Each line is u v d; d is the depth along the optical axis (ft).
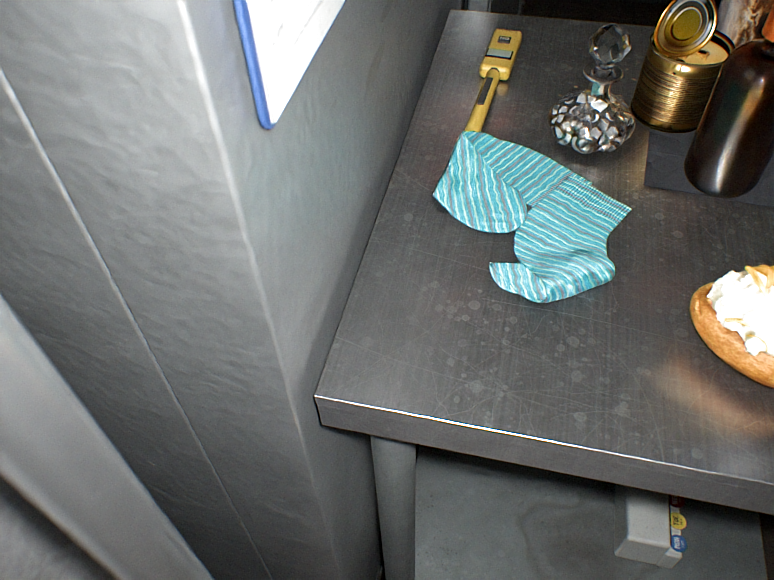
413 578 2.853
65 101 0.963
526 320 1.664
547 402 1.509
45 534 0.800
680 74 1.989
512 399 1.516
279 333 1.344
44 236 1.239
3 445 0.458
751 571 3.179
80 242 1.226
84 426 0.524
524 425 1.472
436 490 3.489
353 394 1.537
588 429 1.461
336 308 1.780
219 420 1.684
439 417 1.492
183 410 1.692
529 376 1.556
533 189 1.972
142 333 1.436
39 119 1.004
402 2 1.988
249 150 1.054
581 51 2.485
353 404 1.524
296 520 2.133
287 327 1.389
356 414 1.558
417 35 2.308
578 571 3.202
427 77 2.400
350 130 1.635
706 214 1.894
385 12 1.798
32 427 0.463
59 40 0.881
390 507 2.168
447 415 1.494
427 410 1.504
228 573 2.872
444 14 2.842
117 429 1.893
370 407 1.517
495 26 2.625
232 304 1.266
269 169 1.151
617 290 1.719
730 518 3.348
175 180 1.037
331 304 1.721
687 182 1.980
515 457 1.537
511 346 1.613
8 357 0.424
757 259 1.776
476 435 1.501
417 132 2.187
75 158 1.052
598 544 3.283
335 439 2.028
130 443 1.954
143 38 0.847
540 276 1.688
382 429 1.585
